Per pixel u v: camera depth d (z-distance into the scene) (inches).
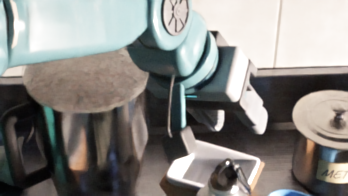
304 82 43.23
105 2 21.00
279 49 42.95
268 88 43.40
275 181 41.59
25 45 18.36
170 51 24.81
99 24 20.87
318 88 43.56
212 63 26.30
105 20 21.09
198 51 25.63
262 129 30.72
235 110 27.98
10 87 42.55
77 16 20.02
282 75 42.92
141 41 23.67
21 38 18.11
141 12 22.57
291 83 43.23
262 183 41.47
